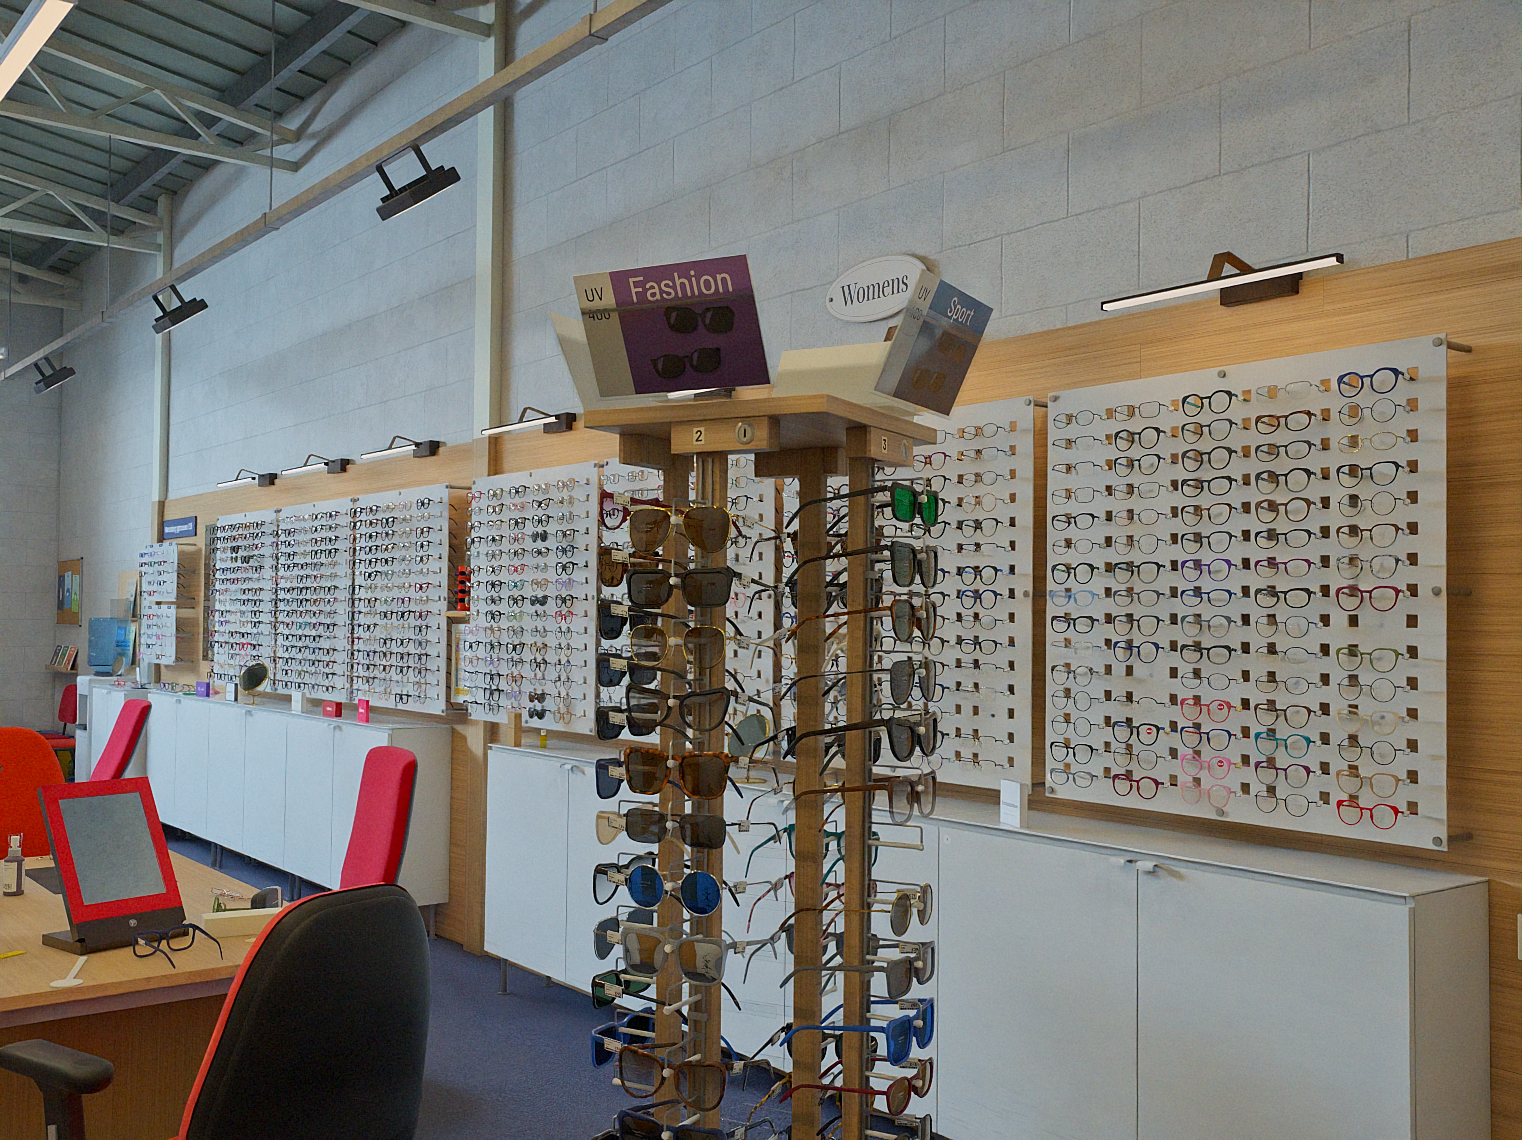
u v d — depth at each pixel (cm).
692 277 148.4
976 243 398.4
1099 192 365.4
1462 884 277.4
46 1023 287.4
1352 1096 273.1
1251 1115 289.6
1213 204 339.0
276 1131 218.7
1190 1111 300.7
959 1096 352.0
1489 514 285.4
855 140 439.3
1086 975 322.5
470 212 641.7
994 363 389.5
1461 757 288.5
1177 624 329.0
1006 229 389.8
